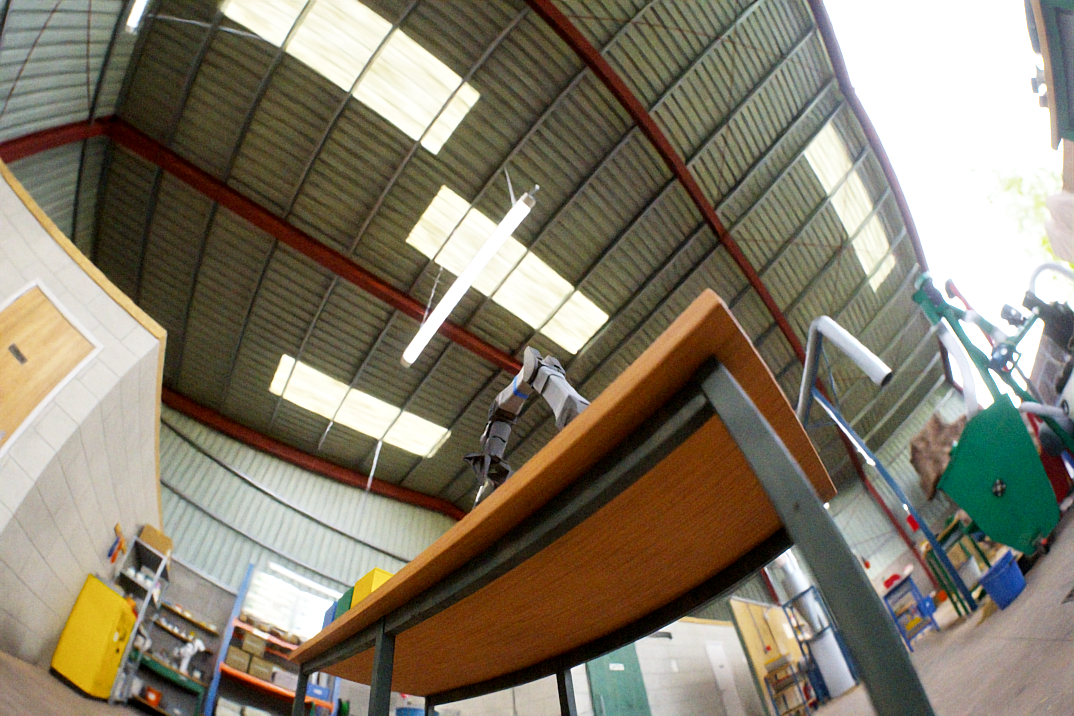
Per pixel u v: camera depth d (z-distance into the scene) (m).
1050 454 0.929
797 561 9.914
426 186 5.418
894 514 7.779
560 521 0.516
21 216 1.072
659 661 4.635
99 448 1.514
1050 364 3.524
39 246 1.233
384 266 6.025
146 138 3.254
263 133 4.154
